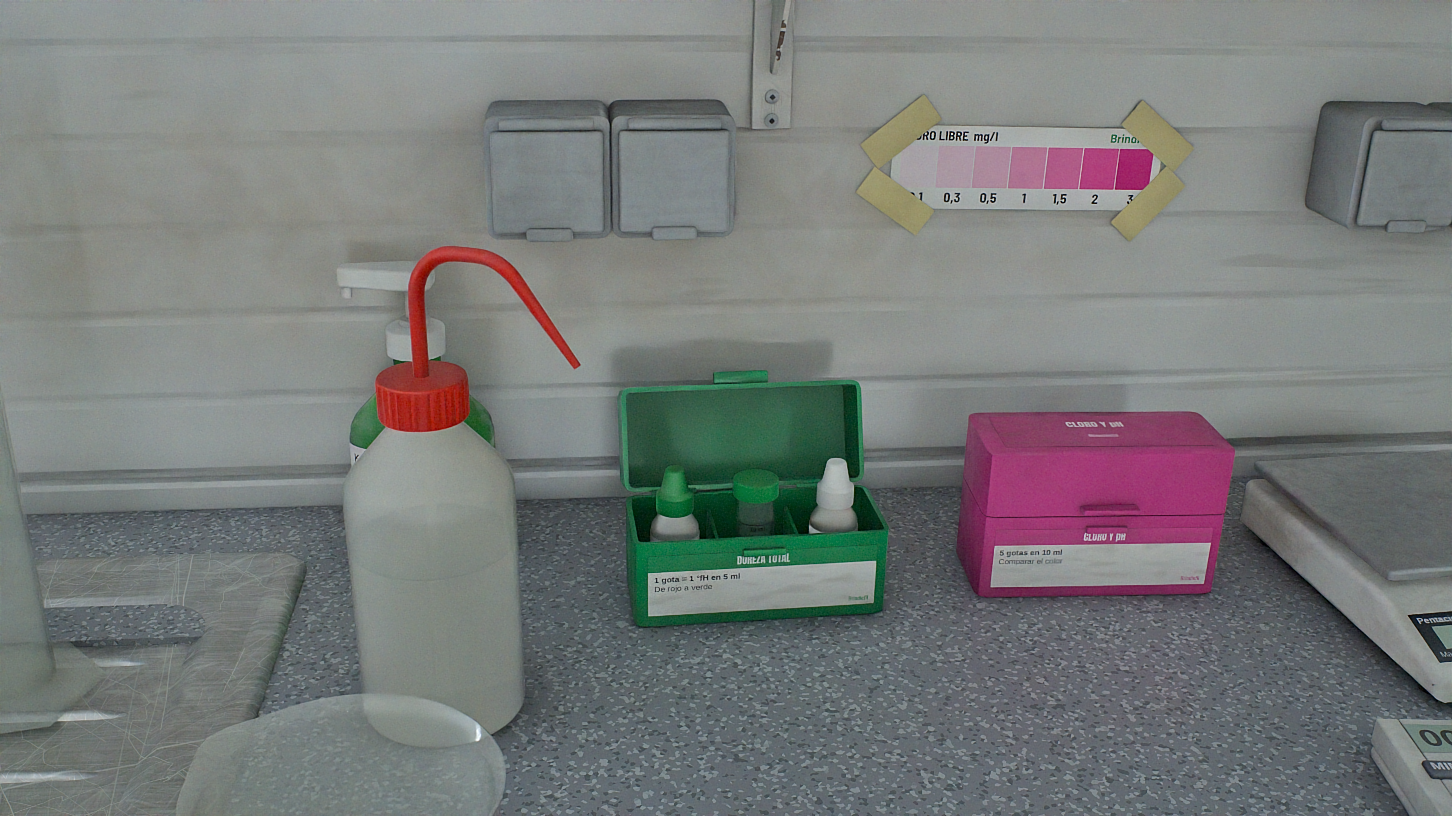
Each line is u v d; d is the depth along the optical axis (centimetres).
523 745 60.5
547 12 72.7
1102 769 59.4
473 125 74.6
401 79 73.3
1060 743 61.2
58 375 77.5
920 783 58.4
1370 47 78.2
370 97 73.5
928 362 82.7
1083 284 81.8
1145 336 83.6
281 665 66.0
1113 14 75.9
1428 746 57.7
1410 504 74.0
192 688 63.6
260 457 80.6
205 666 65.3
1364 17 77.4
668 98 75.1
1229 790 58.1
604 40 73.7
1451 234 83.1
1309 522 74.6
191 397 78.9
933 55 75.7
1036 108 77.5
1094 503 71.2
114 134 72.8
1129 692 64.9
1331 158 78.2
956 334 82.2
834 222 78.9
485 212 76.5
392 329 71.6
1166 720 62.9
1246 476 87.8
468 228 76.8
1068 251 80.9
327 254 76.5
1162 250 81.5
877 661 67.2
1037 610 71.9
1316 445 88.2
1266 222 81.6
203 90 72.4
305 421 80.1
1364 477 77.2
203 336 77.5
